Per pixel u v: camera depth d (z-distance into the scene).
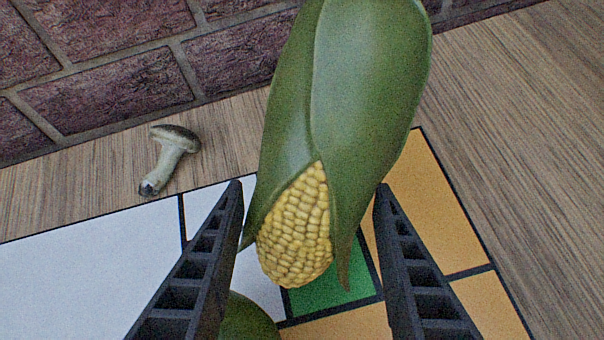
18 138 0.359
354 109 0.140
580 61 0.304
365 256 0.248
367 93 0.140
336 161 0.146
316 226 0.161
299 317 0.234
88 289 0.265
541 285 0.223
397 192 0.268
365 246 0.251
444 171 0.271
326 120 0.141
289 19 0.334
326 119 0.141
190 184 0.298
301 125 0.147
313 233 0.162
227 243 0.154
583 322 0.210
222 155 0.308
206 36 0.328
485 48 0.326
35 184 0.322
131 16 0.297
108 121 0.374
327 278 0.244
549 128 0.277
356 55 0.137
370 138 0.146
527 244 0.237
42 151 0.384
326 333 0.227
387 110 0.146
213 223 0.162
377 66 0.138
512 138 0.277
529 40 0.324
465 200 0.258
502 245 0.239
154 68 0.339
